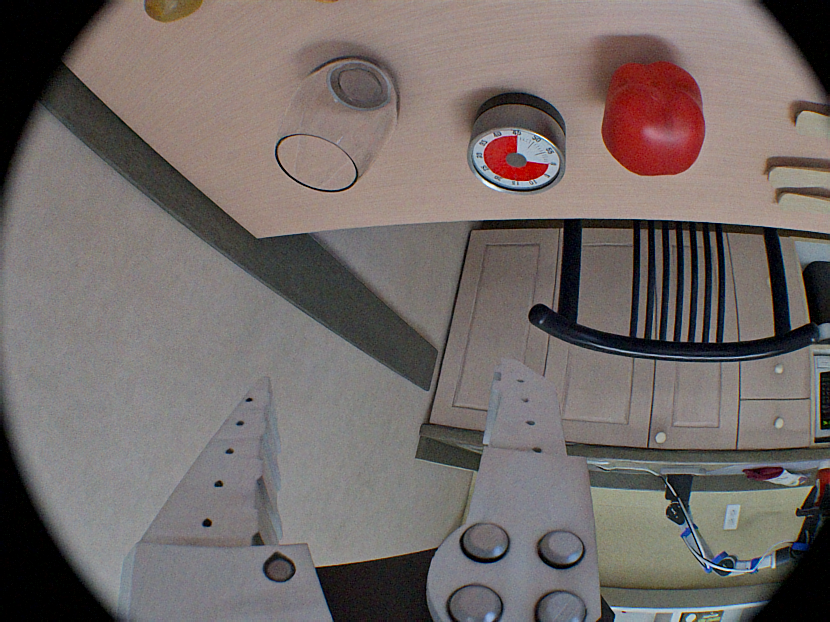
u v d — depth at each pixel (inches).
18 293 10.82
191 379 21.40
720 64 7.51
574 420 43.20
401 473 45.12
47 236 12.27
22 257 10.93
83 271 14.57
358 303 36.28
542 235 55.39
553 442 3.03
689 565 44.58
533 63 10.06
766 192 10.92
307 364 31.25
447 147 14.45
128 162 15.90
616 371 43.41
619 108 8.08
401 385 44.73
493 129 10.85
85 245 14.56
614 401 42.03
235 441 2.85
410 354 45.15
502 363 4.46
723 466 33.97
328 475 33.35
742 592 34.36
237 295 24.80
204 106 13.85
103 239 15.59
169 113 14.30
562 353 47.13
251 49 10.92
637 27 7.72
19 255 10.74
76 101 11.82
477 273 56.95
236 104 13.68
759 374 34.96
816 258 38.55
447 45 10.14
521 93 11.21
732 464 31.78
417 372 46.75
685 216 14.05
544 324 21.31
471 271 57.50
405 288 44.86
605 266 49.54
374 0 8.91
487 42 9.75
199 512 2.05
